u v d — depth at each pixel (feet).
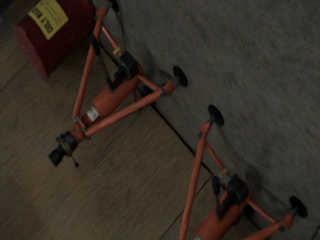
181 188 9.654
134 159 9.902
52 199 9.657
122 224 9.436
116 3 9.075
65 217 9.519
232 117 7.921
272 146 7.401
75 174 9.829
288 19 5.622
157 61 9.058
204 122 8.217
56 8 9.742
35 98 10.470
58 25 9.707
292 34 5.704
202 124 8.212
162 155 9.913
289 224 7.552
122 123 10.192
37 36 9.567
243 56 6.760
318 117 6.129
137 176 9.772
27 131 10.200
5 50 10.933
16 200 9.671
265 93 6.806
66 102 10.410
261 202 8.705
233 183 7.946
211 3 6.696
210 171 9.800
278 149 7.307
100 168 9.857
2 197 9.701
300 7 5.357
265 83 6.679
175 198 9.586
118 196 9.638
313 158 6.691
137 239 9.323
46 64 9.720
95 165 9.883
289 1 5.448
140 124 10.171
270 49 6.193
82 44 10.910
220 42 7.036
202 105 8.548
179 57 8.285
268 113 7.012
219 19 6.748
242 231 9.308
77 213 9.541
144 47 9.186
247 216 9.518
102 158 9.932
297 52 5.802
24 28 9.601
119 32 9.748
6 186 9.782
